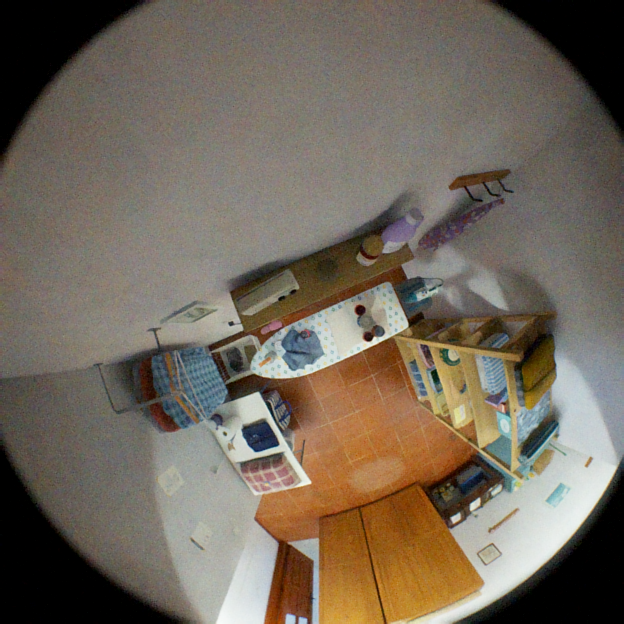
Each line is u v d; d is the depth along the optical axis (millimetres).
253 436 1455
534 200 550
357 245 789
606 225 202
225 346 2092
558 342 621
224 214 340
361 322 1308
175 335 1023
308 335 1276
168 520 550
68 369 503
